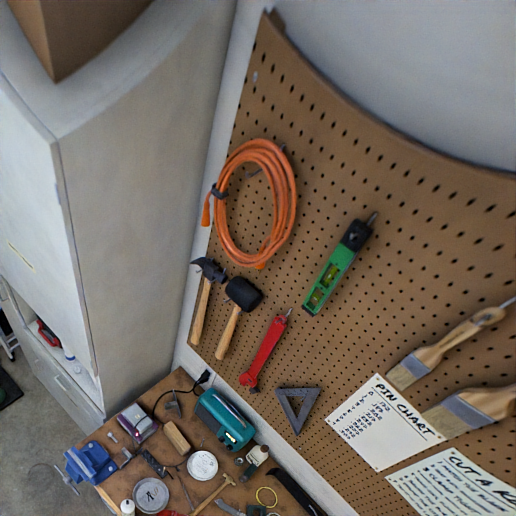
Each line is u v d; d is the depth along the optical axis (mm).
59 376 1925
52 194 733
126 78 667
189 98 751
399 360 808
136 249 996
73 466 1451
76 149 664
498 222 594
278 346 1104
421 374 747
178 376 1708
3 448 2559
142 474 1571
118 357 1384
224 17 723
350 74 646
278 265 915
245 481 1538
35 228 919
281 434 1385
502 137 586
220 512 1523
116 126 684
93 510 2432
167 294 1279
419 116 614
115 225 878
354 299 805
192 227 1079
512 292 620
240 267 1023
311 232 784
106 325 1175
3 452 2551
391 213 654
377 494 1157
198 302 1280
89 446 1585
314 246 800
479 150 596
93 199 776
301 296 920
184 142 814
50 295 1175
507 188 579
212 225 1001
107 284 1028
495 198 586
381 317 779
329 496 1431
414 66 608
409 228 648
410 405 856
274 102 704
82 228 820
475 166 588
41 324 1810
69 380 1804
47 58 647
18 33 680
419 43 602
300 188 742
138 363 1536
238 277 1012
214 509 1527
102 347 1257
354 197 679
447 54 592
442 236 628
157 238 1017
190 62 713
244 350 1245
